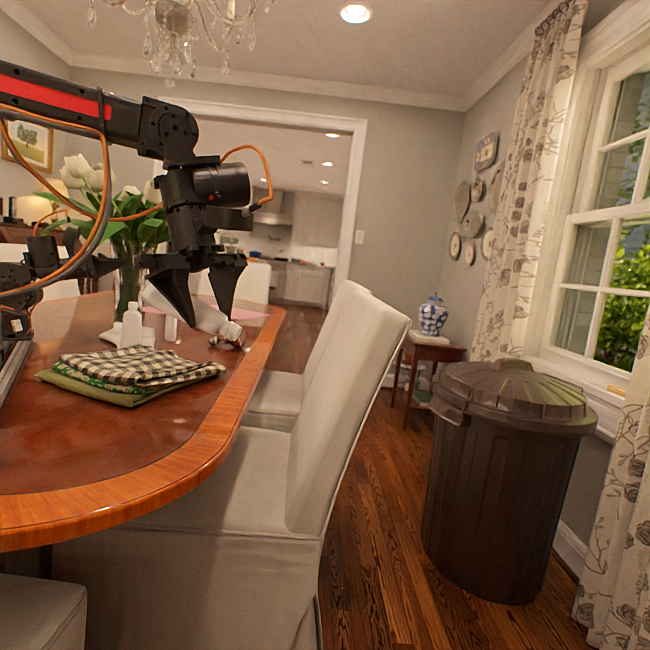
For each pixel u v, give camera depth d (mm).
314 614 851
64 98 424
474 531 1249
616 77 1620
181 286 465
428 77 2738
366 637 1087
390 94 3013
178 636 822
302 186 7614
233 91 3047
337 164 5550
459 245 2817
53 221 2859
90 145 3104
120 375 695
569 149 1722
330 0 2043
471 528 1254
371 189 3144
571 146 1715
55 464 486
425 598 1238
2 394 626
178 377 769
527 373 1316
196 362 983
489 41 2244
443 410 1295
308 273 8110
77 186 1078
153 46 2734
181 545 796
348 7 2112
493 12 1999
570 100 1727
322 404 885
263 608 825
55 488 441
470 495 1249
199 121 4287
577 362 1578
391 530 1541
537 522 1207
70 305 1539
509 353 1767
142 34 2592
